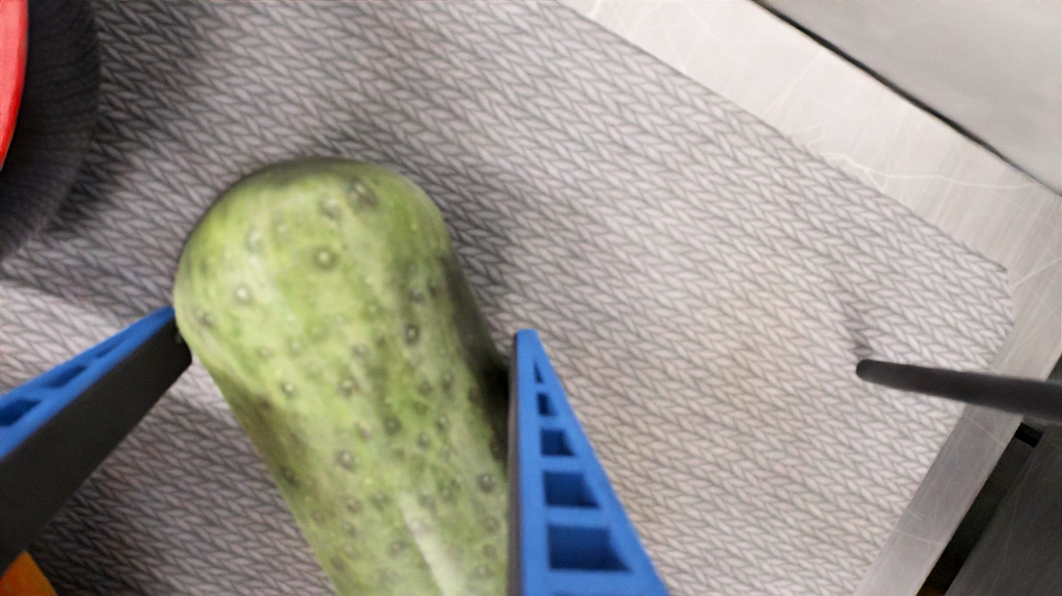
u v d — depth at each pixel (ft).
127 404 0.380
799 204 0.555
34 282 0.514
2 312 0.515
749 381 0.573
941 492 0.613
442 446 0.398
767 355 0.571
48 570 0.546
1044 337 0.600
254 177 0.398
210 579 0.559
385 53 0.512
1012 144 0.748
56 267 0.514
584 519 0.278
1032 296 0.593
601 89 0.529
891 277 0.570
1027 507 0.656
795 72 0.548
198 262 0.374
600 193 0.540
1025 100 0.653
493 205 0.534
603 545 0.280
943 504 0.615
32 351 0.521
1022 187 0.578
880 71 0.746
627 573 0.257
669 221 0.548
